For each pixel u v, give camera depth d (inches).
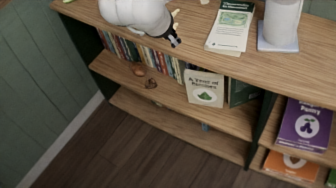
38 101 45.98
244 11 31.24
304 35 27.98
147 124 56.78
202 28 31.60
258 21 30.31
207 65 27.60
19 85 41.49
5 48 37.77
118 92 61.30
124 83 46.88
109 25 34.68
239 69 26.27
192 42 30.16
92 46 51.27
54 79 48.68
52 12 44.95
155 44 30.82
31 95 44.25
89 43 50.35
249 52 27.69
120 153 51.95
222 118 38.78
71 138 55.78
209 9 33.99
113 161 50.60
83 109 57.91
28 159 45.31
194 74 36.53
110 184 46.49
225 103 40.71
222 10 31.99
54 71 48.43
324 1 28.48
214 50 28.37
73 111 55.17
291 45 26.73
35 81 44.71
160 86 45.30
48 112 48.71
